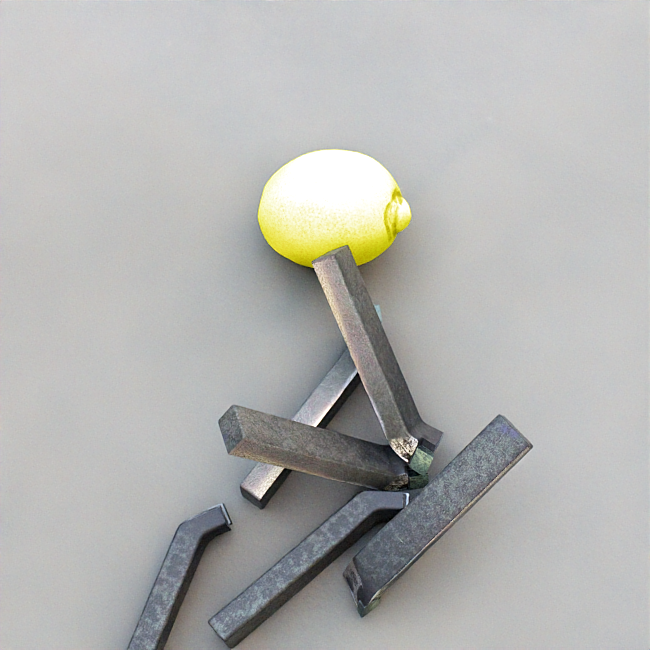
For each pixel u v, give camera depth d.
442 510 0.603
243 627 0.606
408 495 0.653
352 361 0.664
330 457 0.612
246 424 0.582
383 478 0.640
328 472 0.619
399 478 0.646
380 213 0.656
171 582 0.612
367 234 0.657
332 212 0.650
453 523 0.609
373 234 0.658
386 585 0.610
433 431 0.652
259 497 0.632
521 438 0.594
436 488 0.607
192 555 0.618
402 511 0.611
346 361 0.664
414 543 0.606
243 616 0.605
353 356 0.637
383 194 0.658
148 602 0.608
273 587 0.612
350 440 0.638
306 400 0.655
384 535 0.613
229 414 0.588
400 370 0.653
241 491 0.645
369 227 0.655
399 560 0.608
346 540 0.628
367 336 0.631
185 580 0.616
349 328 0.633
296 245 0.668
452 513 0.602
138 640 0.600
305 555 0.619
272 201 0.670
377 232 0.659
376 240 0.662
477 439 0.603
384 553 0.611
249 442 0.576
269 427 0.594
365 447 0.643
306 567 0.616
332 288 0.630
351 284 0.632
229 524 0.649
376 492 0.633
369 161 0.669
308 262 0.679
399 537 0.610
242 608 0.607
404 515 0.610
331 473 0.620
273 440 0.588
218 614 0.607
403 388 0.650
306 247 0.665
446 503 0.603
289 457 0.597
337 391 0.657
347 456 0.624
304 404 0.654
